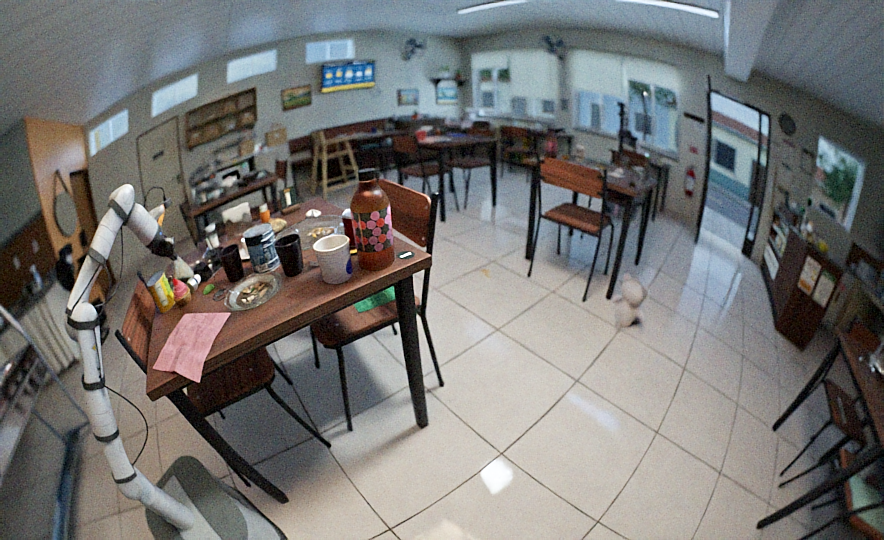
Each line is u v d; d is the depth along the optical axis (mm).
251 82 2973
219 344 500
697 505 579
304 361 1480
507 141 5269
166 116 2176
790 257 1143
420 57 4566
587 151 4198
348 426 1136
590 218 1797
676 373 1245
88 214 1537
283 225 976
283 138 3428
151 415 954
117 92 1022
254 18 1643
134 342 449
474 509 857
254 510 691
